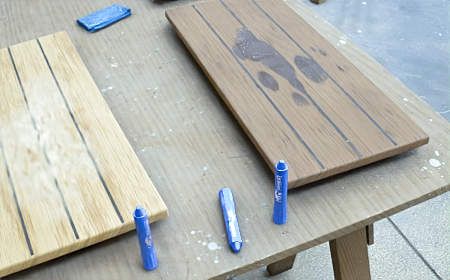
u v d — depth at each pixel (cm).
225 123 92.0
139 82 102.3
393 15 274.7
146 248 67.2
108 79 103.6
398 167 82.2
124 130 91.7
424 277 154.1
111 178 77.5
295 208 76.9
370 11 278.4
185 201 78.9
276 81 93.9
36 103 92.2
